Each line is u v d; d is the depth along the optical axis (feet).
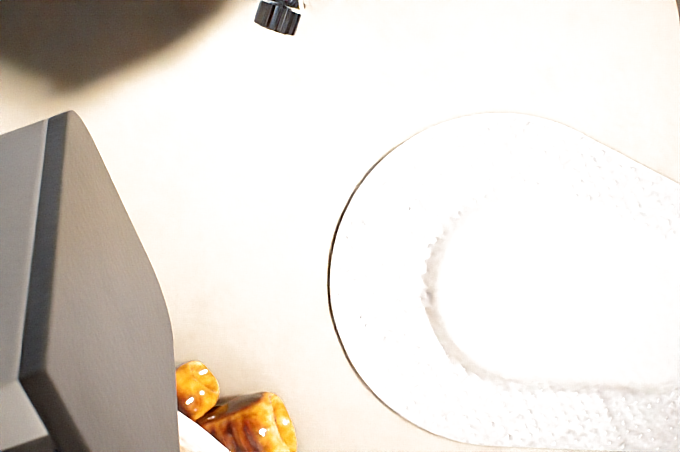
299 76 0.706
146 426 0.288
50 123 0.318
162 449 0.296
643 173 0.701
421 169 0.707
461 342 0.714
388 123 0.707
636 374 0.711
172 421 0.317
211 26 0.705
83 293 0.273
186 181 0.717
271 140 0.712
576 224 0.701
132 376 0.291
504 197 0.703
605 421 0.721
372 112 0.706
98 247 0.302
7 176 0.300
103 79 0.712
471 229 0.705
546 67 0.698
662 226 0.704
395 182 0.709
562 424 0.722
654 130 0.699
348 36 0.702
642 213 0.704
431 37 0.699
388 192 0.710
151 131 0.715
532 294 0.707
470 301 0.710
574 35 0.695
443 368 0.722
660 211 0.703
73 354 0.248
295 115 0.709
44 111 0.716
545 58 0.697
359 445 0.733
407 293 0.717
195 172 0.716
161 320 0.348
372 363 0.724
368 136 0.708
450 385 0.723
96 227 0.308
